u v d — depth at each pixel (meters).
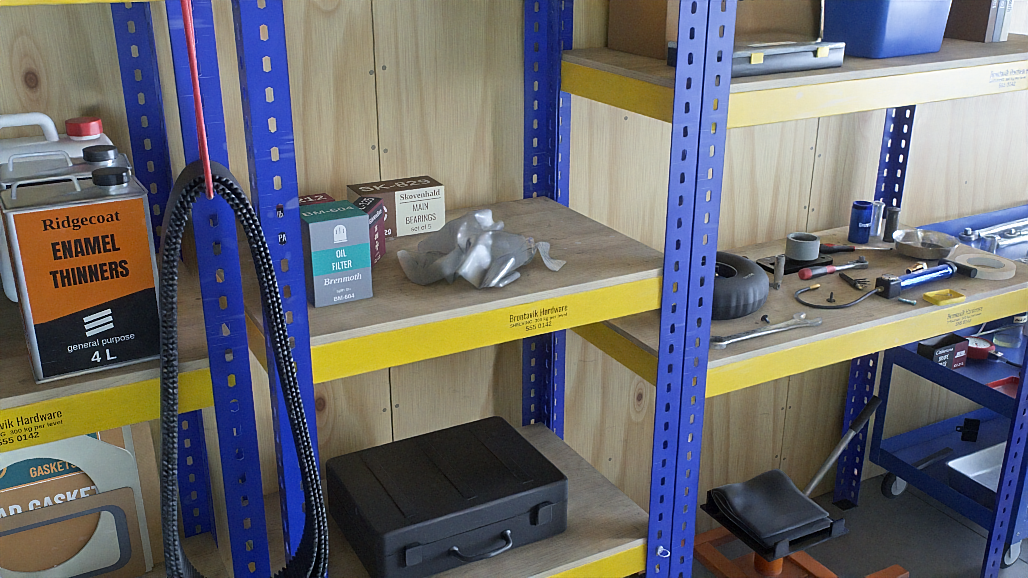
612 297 1.710
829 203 2.669
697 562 2.759
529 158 2.132
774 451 2.889
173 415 1.315
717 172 1.726
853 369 2.872
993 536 2.541
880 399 2.677
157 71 1.682
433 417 2.281
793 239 2.347
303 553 1.510
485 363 2.302
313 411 1.499
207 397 1.417
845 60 1.933
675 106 1.638
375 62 1.946
